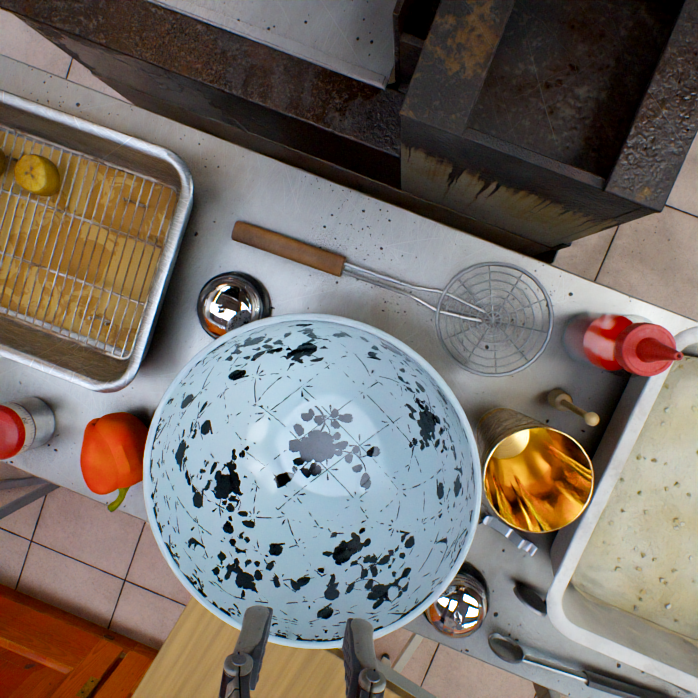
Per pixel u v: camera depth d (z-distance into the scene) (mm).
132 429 551
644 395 461
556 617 484
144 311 560
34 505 1596
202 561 481
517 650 581
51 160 575
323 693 605
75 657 1414
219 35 536
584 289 553
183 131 568
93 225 578
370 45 524
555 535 579
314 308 575
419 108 408
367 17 522
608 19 443
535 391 566
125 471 538
